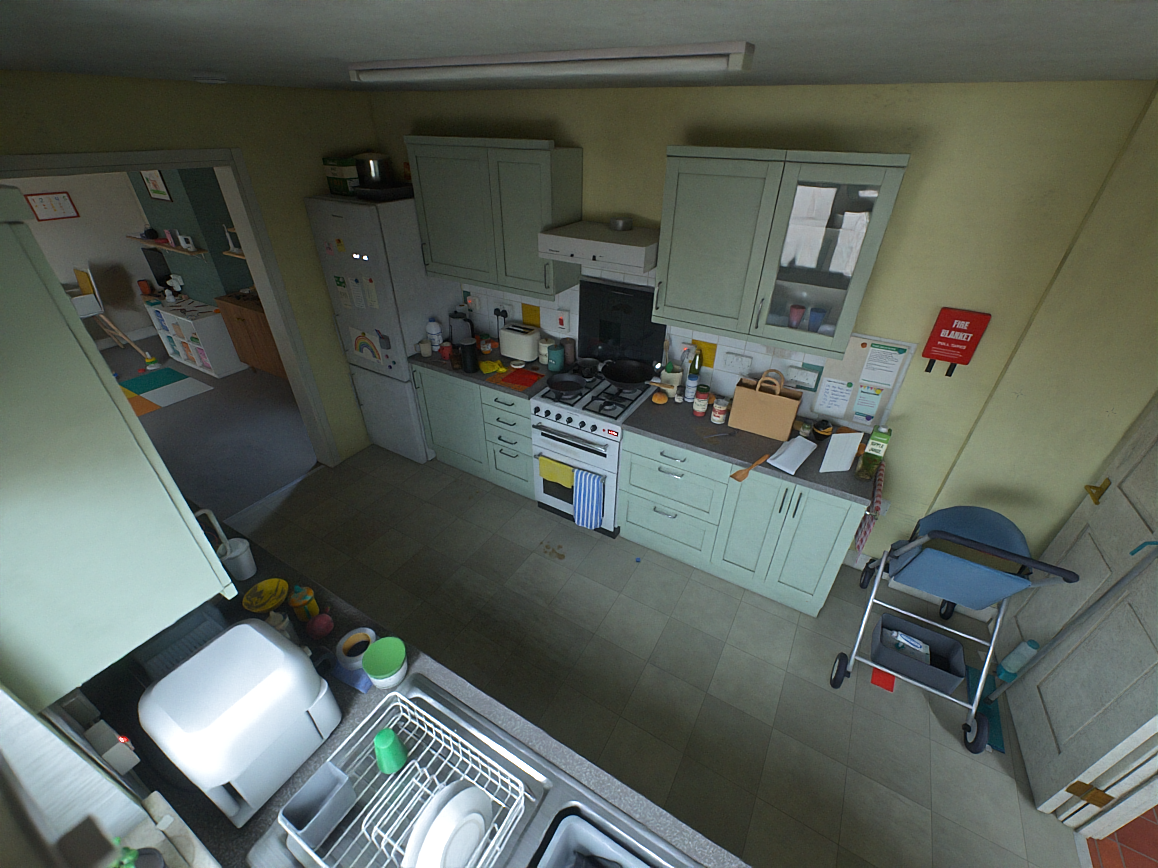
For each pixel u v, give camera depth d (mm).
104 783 883
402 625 2564
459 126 2911
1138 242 1705
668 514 2745
